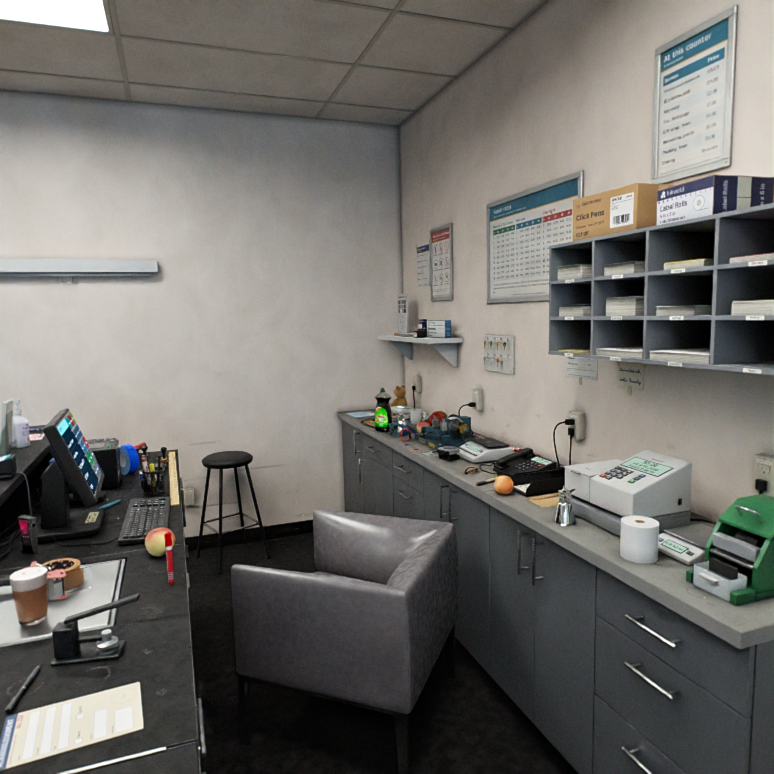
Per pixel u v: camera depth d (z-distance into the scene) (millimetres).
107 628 1318
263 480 4302
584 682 1892
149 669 1159
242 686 2225
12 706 1046
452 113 3577
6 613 1397
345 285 4360
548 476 2475
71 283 3749
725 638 1346
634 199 1907
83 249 3752
